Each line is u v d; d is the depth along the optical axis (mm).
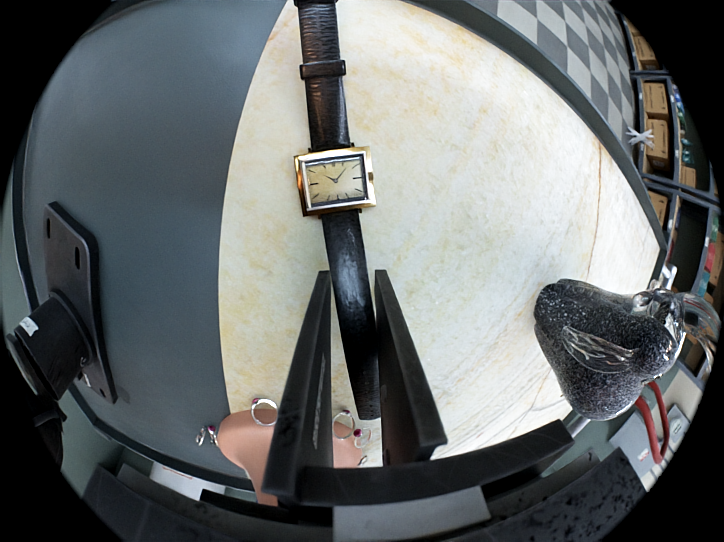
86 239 72
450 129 90
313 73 64
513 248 117
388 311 65
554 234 118
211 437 142
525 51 67
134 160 72
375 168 93
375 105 83
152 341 109
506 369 159
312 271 106
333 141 83
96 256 81
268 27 62
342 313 87
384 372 68
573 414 269
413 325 125
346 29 67
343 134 82
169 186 82
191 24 51
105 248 83
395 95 82
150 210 83
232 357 119
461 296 123
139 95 60
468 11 57
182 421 142
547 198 108
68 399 413
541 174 102
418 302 120
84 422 482
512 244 116
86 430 471
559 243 121
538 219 112
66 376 57
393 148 91
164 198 83
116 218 80
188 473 165
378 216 101
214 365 121
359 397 95
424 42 72
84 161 61
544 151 97
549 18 584
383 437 68
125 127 64
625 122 891
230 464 177
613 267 145
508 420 206
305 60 62
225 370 122
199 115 73
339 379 134
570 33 612
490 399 174
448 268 115
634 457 537
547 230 116
